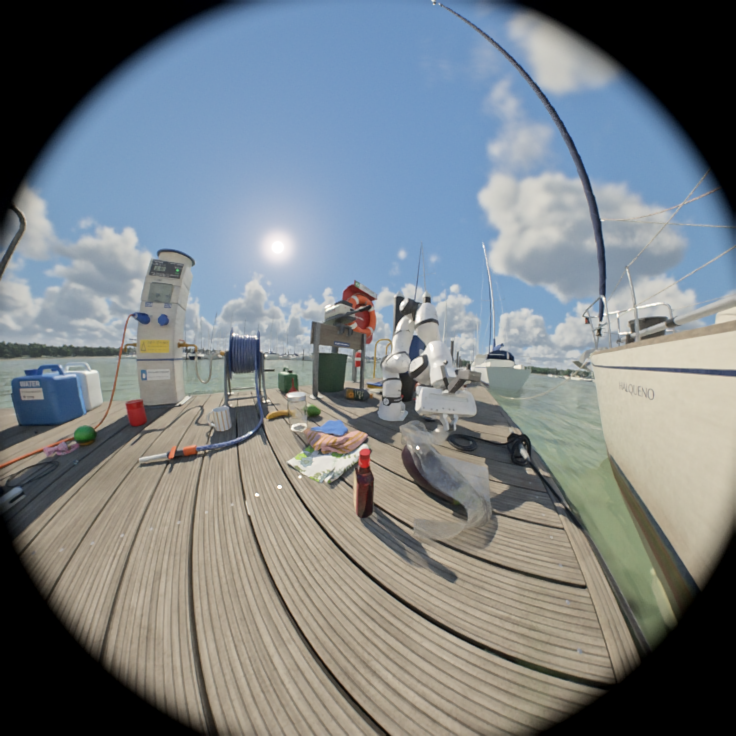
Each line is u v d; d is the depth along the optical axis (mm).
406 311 665
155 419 254
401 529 182
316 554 123
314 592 63
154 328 302
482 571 70
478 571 73
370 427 661
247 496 194
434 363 425
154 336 309
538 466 248
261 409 665
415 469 296
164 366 379
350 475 339
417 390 382
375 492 283
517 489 205
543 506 125
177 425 304
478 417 766
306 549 128
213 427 402
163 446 180
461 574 78
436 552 126
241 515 146
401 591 71
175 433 260
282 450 402
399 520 209
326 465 360
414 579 87
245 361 760
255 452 353
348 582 85
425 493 272
